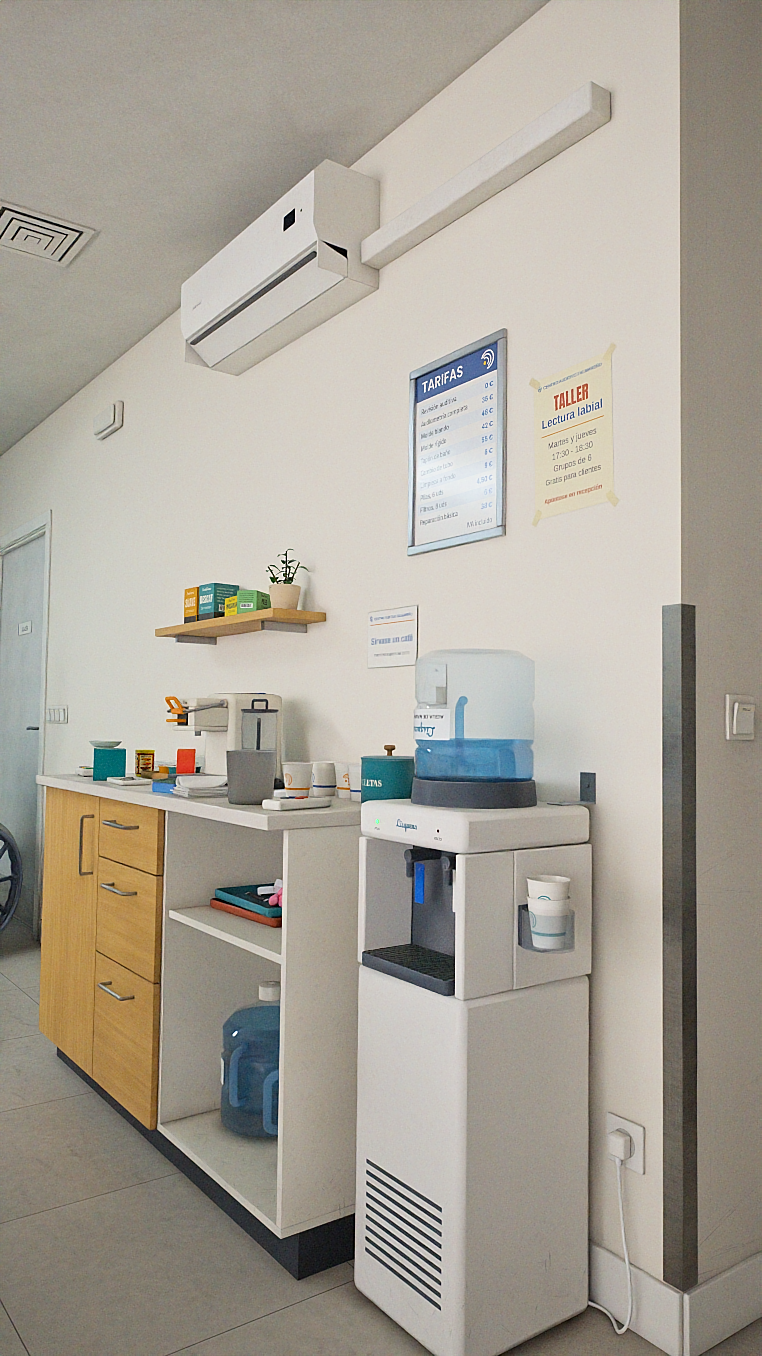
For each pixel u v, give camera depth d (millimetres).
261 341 2858
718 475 1774
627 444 1808
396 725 2362
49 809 3024
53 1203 2123
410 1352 1636
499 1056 1626
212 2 2042
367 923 1824
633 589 1782
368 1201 1767
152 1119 2296
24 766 5096
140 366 3858
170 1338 1665
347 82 2292
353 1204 1923
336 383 2652
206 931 2155
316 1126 1878
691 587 1714
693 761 1698
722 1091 1719
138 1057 2365
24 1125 2527
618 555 1814
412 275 2385
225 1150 2157
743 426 1827
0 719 5528
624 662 1792
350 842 1947
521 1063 1656
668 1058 1675
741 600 1804
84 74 2276
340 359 2640
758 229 1879
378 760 2049
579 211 1933
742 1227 1740
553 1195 1690
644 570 1763
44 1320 1710
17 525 5254
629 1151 1719
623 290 1831
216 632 3019
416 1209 1653
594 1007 1817
